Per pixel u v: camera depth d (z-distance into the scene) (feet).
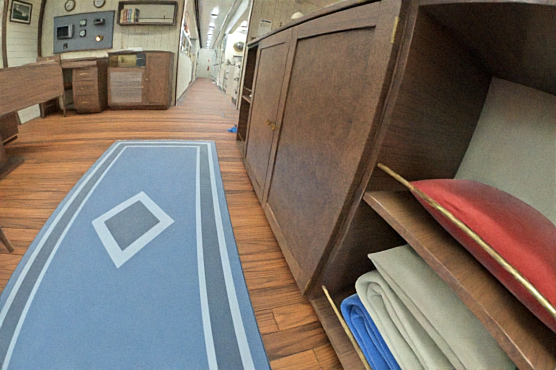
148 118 7.891
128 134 5.964
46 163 3.623
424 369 0.949
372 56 1.094
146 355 1.376
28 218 2.186
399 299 1.292
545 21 0.299
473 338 0.719
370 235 1.655
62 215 2.474
